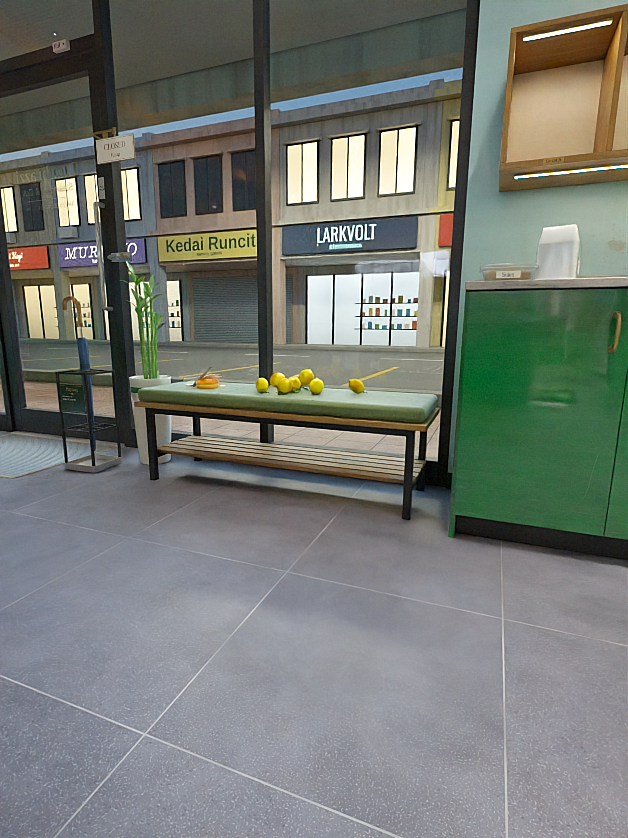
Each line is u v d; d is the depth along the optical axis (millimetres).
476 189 1820
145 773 740
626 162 1462
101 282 2554
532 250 1788
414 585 1293
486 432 1467
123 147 2279
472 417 1475
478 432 1476
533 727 832
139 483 2124
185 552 1472
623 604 1211
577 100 1641
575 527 1423
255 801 697
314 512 1804
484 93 1750
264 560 1425
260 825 664
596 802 700
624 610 1185
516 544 1548
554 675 959
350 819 673
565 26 1424
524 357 1387
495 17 1694
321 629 1099
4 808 684
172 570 1362
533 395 1397
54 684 923
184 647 1033
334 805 692
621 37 1365
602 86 1578
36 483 2111
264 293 2259
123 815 676
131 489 2044
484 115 1764
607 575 1355
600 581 1322
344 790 715
